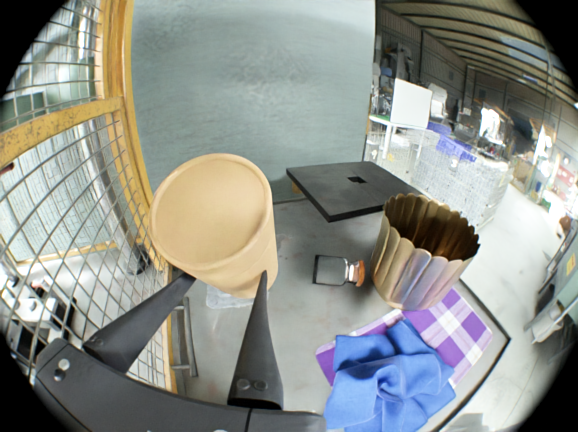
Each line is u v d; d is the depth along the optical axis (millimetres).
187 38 341
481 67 6351
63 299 266
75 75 145
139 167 293
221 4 312
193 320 335
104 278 372
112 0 101
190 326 305
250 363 65
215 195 125
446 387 203
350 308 374
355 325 342
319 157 672
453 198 2034
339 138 656
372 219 621
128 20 149
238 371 61
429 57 6475
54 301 211
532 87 4011
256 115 529
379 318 351
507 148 8524
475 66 6650
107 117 220
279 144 601
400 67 5877
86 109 127
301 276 441
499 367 648
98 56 145
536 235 1841
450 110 8426
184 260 105
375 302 382
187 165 131
